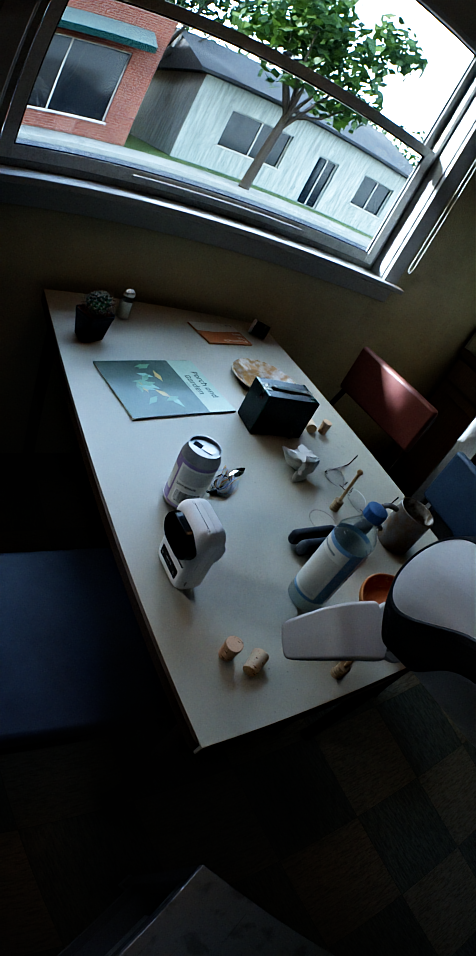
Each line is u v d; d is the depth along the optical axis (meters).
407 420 1.577
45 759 1.033
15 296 1.182
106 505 0.737
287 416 1.069
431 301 1.906
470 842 1.279
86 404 0.894
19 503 1.573
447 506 1.364
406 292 1.808
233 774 1.216
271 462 1.017
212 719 0.556
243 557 0.783
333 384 2.058
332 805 1.246
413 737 1.545
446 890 1.117
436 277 1.806
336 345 1.884
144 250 1.257
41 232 1.081
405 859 1.172
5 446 1.546
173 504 0.781
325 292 1.652
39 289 1.202
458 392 2.298
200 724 0.545
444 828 1.297
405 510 0.920
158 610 0.641
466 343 2.238
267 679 0.632
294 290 1.591
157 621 0.628
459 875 1.170
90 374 0.972
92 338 1.063
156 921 0.461
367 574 0.885
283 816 1.170
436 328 2.056
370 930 0.964
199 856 1.003
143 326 1.234
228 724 0.560
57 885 0.813
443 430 2.390
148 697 0.814
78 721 0.724
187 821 1.065
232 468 0.944
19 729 0.668
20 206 1.000
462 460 1.321
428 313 1.957
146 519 0.752
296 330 1.737
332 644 0.400
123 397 0.952
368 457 1.227
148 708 0.798
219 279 1.439
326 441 1.189
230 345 1.370
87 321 1.020
